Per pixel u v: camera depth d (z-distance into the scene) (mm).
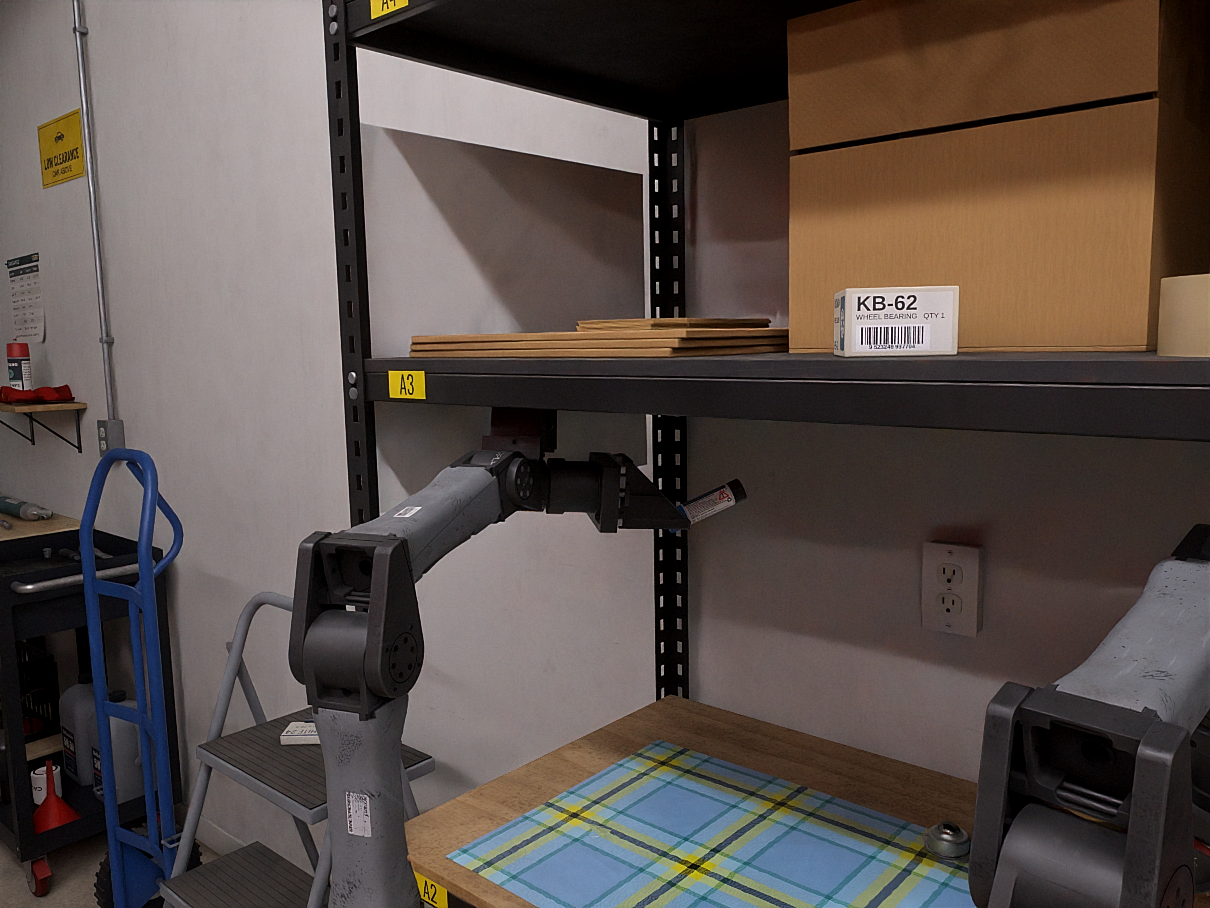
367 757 736
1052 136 724
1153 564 1083
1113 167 699
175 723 2797
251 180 2275
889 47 793
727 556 1474
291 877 1789
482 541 1856
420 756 1744
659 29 1084
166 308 2642
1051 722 476
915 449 1255
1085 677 494
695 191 1440
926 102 782
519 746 1849
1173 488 1062
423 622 2011
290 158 2155
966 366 599
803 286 877
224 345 2448
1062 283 731
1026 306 750
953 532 1233
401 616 736
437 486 872
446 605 1953
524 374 865
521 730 1840
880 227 822
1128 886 433
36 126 3118
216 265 2431
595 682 1693
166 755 2078
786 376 685
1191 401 520
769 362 693
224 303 2425
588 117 1564
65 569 2543
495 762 1903
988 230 763
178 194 2524
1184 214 765
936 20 764
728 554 1472
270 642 2456
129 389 2860
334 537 760
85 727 2894
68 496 3285
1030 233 742
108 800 2305
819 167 854
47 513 3230
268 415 2340
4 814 2748
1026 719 483
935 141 783
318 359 2168
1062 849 463
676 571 1513
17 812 2493
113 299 2867
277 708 2468
